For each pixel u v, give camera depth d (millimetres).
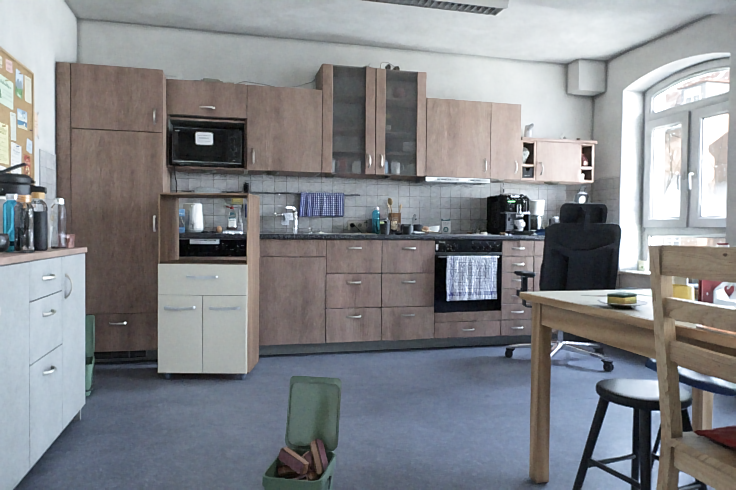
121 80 3849
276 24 4377
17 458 1899
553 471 2228
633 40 4662
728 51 3949
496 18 4212
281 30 4508
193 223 4111
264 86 4321
